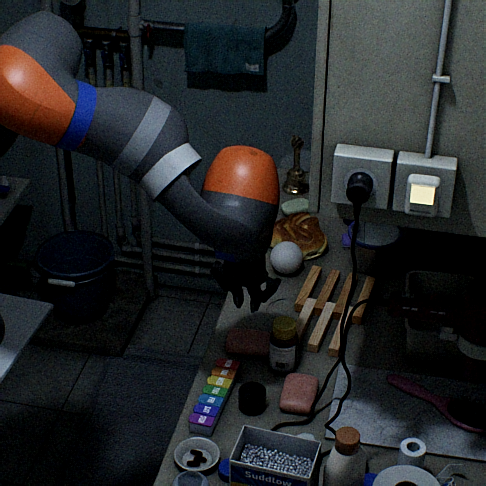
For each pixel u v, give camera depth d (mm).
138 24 3053
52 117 1610
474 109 1467
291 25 3051
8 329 2177
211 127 3301
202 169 3397
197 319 3549
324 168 1573
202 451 1865
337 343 2082
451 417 1921
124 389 3255
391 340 2124
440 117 1485
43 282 3701
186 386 3272
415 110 1488
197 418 1902
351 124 1522
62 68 1633
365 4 1415
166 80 3241
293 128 3241
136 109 1664
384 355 2087
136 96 1680
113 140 1659
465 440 1892
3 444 3070
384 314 2191
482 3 1380
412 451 1776
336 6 1426
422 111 1486
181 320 3544
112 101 1651
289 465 1703
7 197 3281
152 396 3232
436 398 1958
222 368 2011
